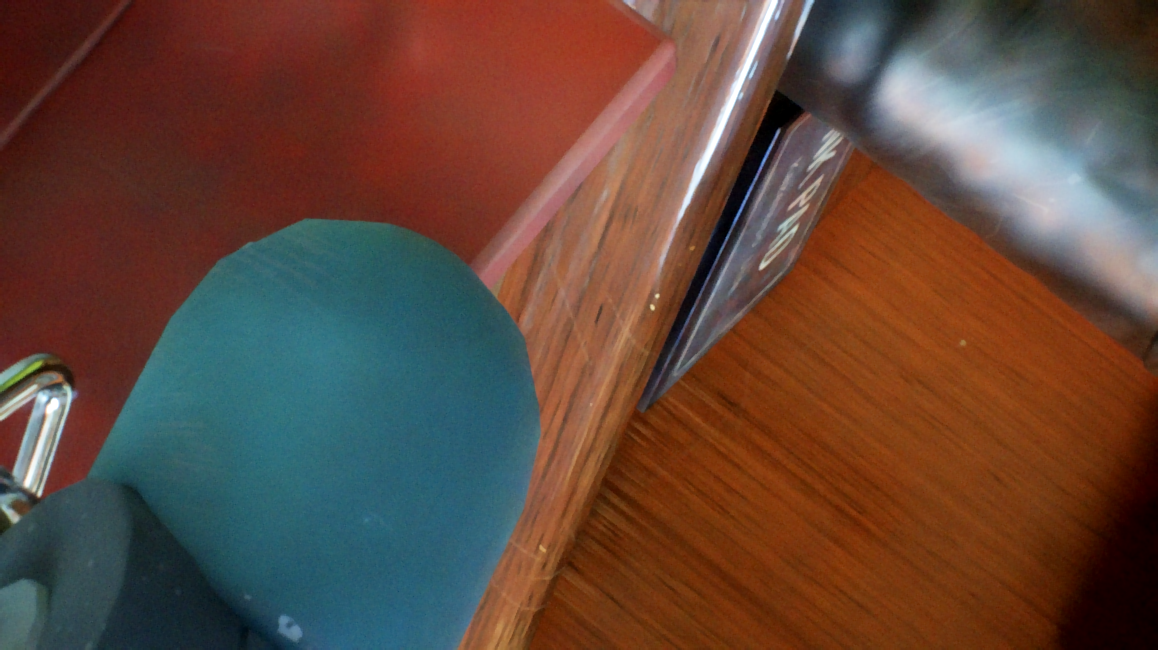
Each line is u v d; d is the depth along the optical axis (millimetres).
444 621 149
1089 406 834
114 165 324
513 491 153
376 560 145
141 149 325
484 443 150
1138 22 570
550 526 661
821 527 790
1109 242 575
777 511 790
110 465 148
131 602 138
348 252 151
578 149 323
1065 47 571
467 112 325
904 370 826
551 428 640
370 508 145
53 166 324
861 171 853
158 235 322
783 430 806
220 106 326
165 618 139
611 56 326
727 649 763
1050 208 579
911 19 579
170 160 324
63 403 254
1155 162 566
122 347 318
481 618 698
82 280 320
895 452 810
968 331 839
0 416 243
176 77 327
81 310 319
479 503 150
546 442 644
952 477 809
